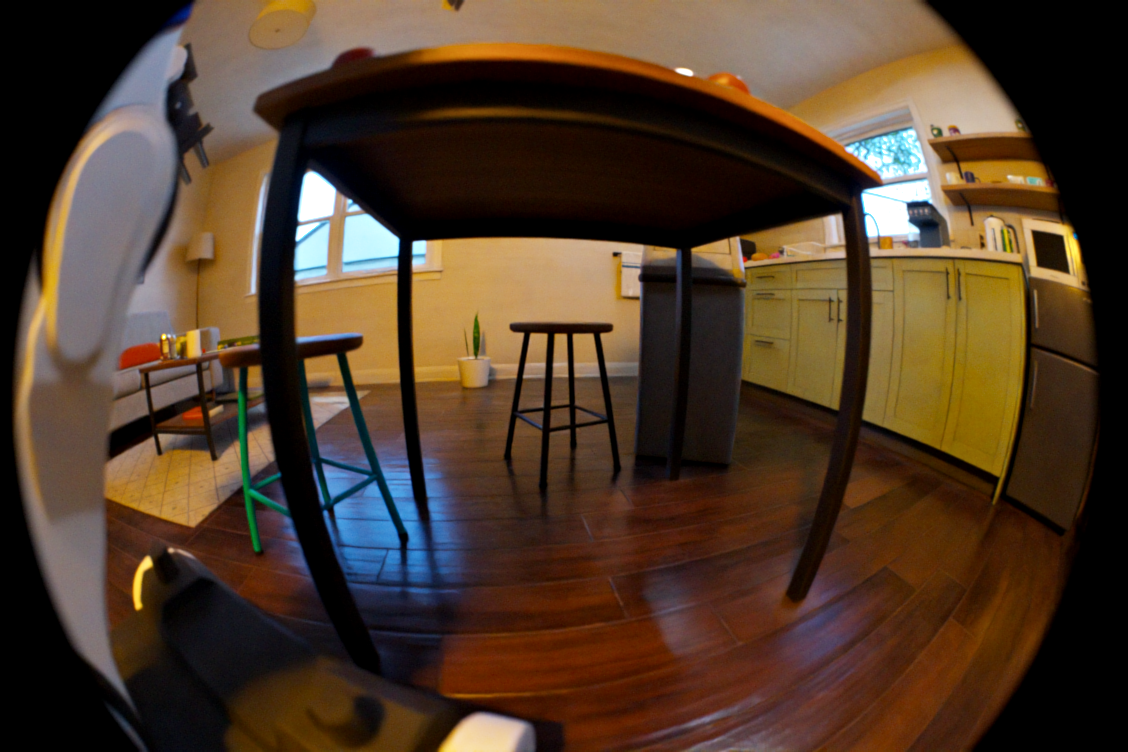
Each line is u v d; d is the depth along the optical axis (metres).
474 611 0.553
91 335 0.053
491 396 2.244
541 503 0.957
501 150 0.446
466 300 2.717
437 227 0.821
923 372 0.932
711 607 0.540
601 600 0.589
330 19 0.829
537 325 0.995
